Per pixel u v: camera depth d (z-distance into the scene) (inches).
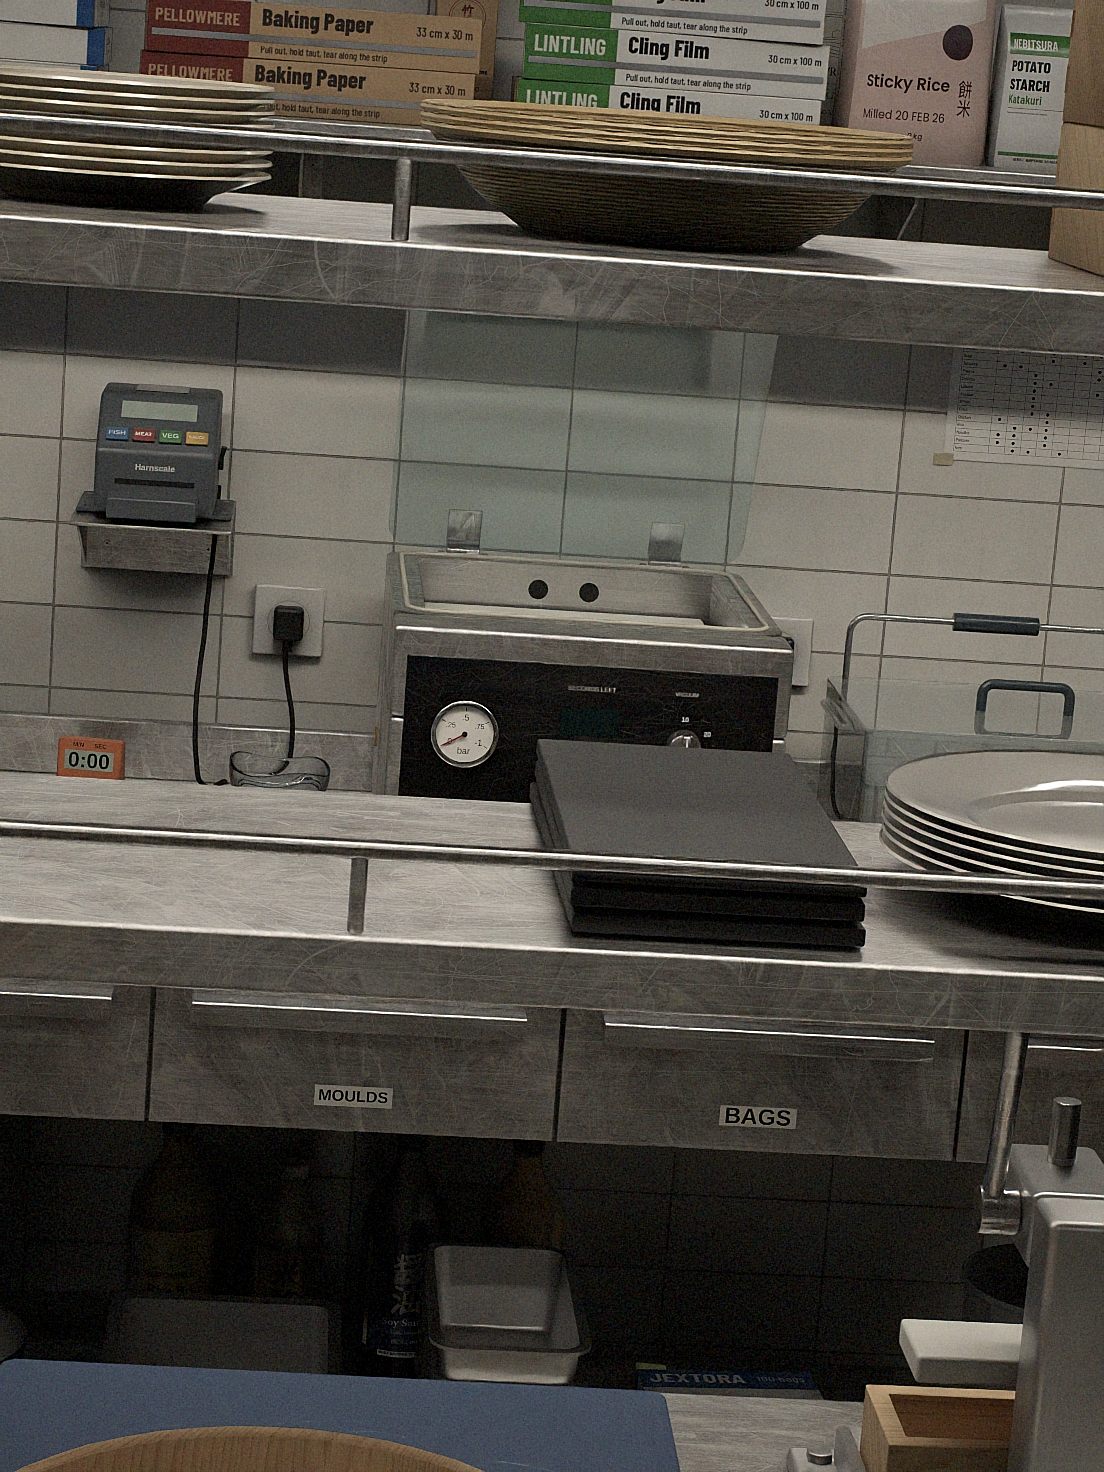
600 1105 138.32
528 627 140.54
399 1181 160.00
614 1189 167.63
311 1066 137.17
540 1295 155.96
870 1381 166.77
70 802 70.58
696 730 140.52
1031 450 161.24
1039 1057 137.71
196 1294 155.50
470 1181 167.05
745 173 59.72
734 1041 136.72
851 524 161.47
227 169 62.83
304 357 158.13
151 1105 137.07
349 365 158.34
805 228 63.66
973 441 160.97
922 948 64.16
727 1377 157.71
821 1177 168.21
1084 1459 80.41
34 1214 165.94
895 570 162.07
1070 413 161.00
